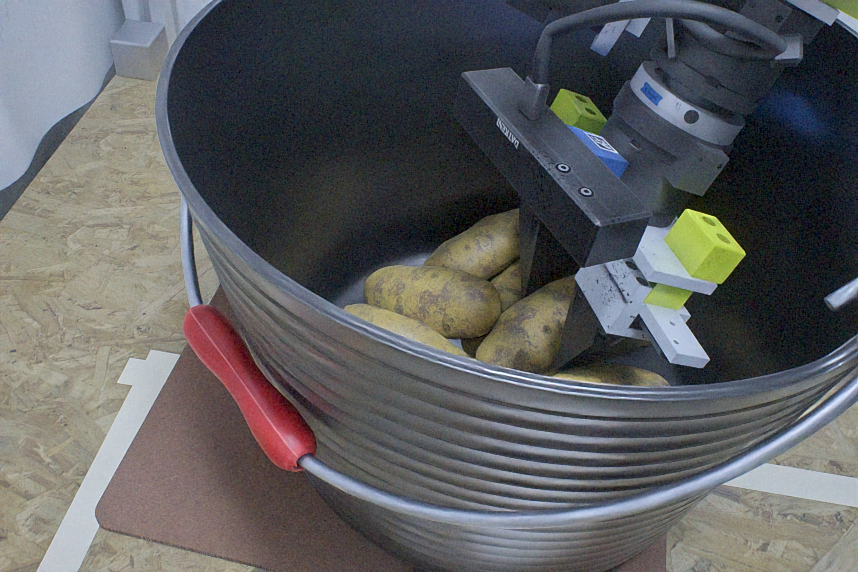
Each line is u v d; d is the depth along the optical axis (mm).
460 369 246
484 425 274
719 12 322
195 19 379
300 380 318
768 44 338
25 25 629
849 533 474
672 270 388
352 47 479
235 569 437
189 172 348
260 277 267
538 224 477
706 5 322
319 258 530
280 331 296
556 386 245
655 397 246
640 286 386
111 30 755
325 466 325
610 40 379
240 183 426
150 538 441
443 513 298
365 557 441
